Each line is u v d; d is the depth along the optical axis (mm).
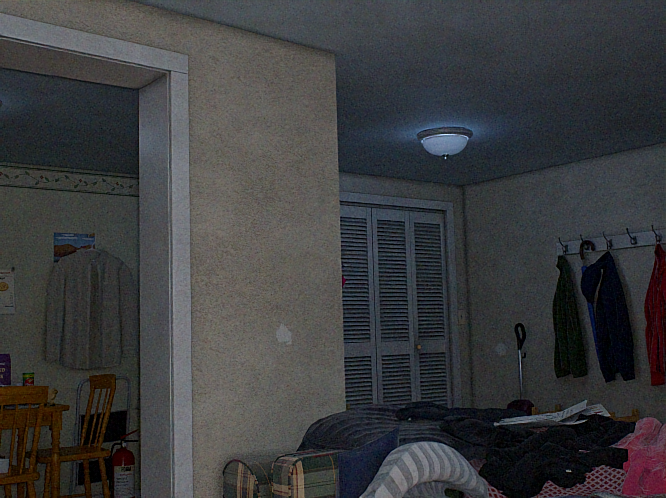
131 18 2883
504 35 3336
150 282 3000
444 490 2638
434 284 6530
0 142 4875
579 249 5822
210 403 2940
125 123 4527
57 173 5605
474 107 4405
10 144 4931
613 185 5676
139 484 5729
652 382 5314
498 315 6442
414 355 6328
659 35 3387
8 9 2602
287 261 3226
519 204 6320
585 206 5849
